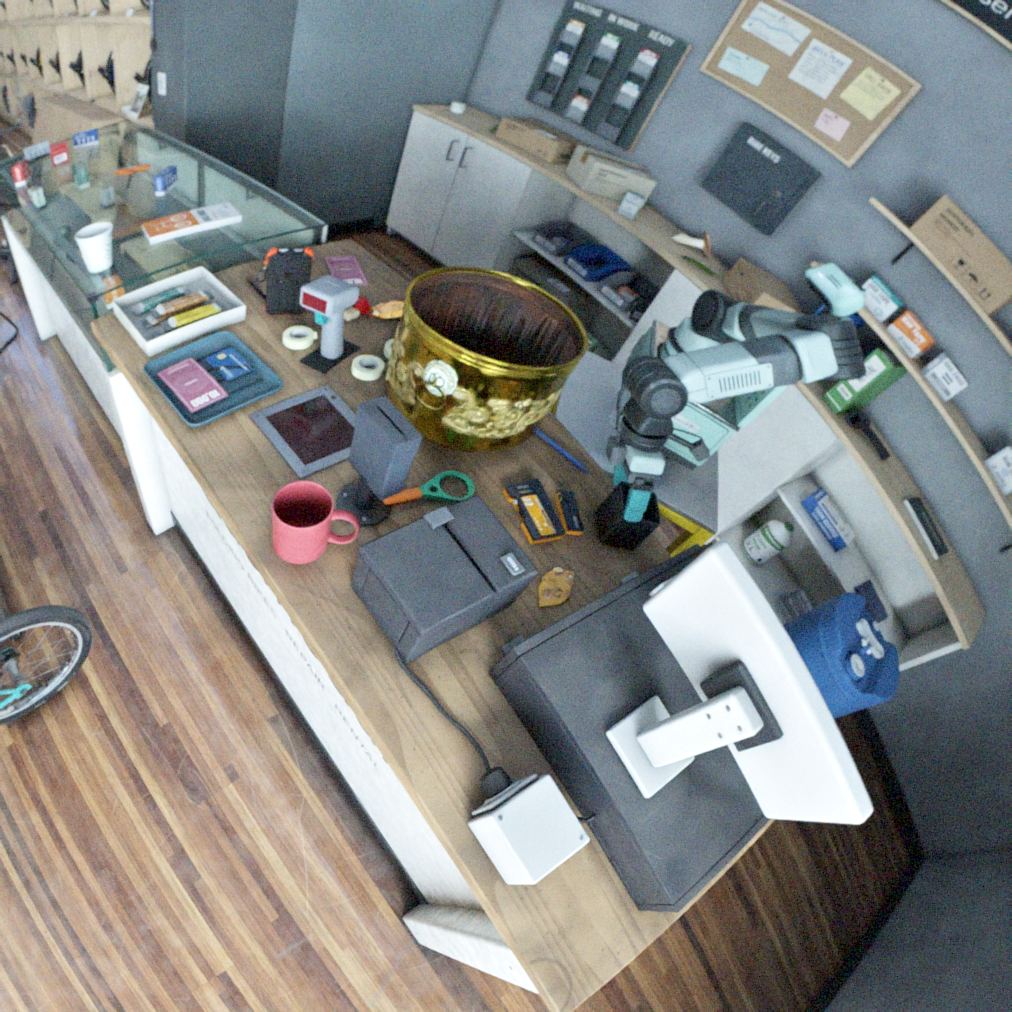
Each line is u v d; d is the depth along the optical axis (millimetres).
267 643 1544
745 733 559
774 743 574
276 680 1703
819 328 471
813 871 2024
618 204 1253
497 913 812
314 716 1554
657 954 1864
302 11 594
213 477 818
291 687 1601
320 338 884
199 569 1761
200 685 1723
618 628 777
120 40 678
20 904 1560
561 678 752
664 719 700
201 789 1692
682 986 1868
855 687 1408
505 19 722
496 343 837
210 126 1084
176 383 813
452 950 1331
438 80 1130
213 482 817
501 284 699
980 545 1178
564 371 675
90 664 1674
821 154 602
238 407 825
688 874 753
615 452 724
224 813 1695
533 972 813
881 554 1612
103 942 1594
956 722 1650
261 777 1724
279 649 1456
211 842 1680
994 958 1278
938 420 1045
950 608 1225
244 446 832
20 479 1688
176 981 1618
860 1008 1721
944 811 1887
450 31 814
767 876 1976
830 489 1651
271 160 1408
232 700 1734
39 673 1642
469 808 822
